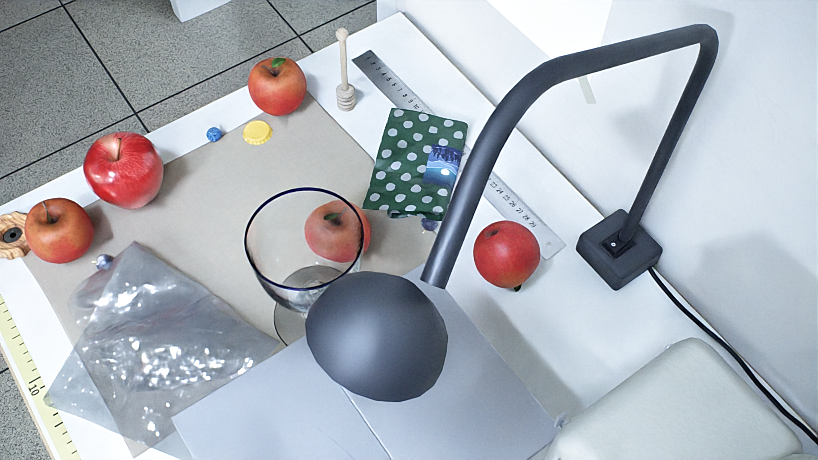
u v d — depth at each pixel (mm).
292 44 1971
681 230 726
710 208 677
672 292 757
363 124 861
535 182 823
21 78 1901
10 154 1780
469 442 527
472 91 888
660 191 723
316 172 824
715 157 640
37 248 721
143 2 2044
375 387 331
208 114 865
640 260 740
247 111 868
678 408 423
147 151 753
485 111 873
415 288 346
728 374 435
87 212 795
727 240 679
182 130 853
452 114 870
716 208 670
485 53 862
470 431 531
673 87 641
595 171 796
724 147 626
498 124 345
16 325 729
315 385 547
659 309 747
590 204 809
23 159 1773
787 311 659
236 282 755
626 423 419
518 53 807
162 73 1914
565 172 845
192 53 1951
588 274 766
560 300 751
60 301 742
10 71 1913
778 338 685
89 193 808
